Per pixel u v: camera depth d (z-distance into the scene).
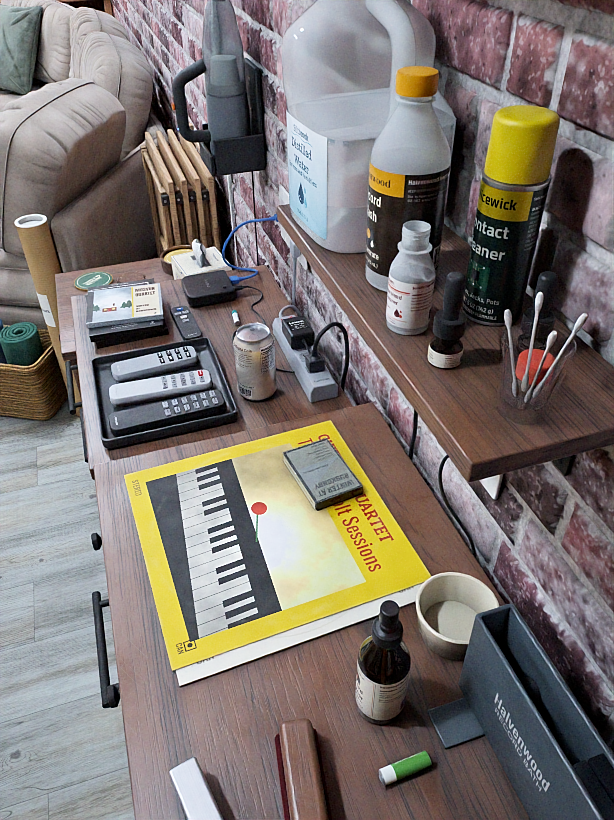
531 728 0.551
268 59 1.268
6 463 2.091
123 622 0.757
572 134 0.534
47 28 3.573
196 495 0.900
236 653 0.721
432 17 0.683
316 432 0.996
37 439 2.176
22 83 3.655
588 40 0.491
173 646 0.727
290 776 0.590
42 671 1.548
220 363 1.199
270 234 1.547
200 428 1.052
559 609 0.694
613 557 0.591
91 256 2.100
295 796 0.577
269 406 1.102
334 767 0.633
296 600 0.770
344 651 0.725
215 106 1.362
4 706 1.485
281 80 1.227
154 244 2.556
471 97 0.652
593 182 0.514
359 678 0.633
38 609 1.678
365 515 0.868
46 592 1.717
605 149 0.503
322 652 0.725
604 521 0.591
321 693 0.689
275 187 1.440
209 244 2.023
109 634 1.620
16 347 2.074
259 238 1.670
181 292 1.400
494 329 0.576
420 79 0.521
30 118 1.865
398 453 0.966
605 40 0.479
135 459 0.965
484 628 0.600
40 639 1.612
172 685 0.698
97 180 2.199
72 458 2.104
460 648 0.690
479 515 0.828
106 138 2.121
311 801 0.573
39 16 3.585
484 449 0.459
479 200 0.532
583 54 0.497
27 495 1.983
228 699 0.686
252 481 0.919
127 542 0.846
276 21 1.173
